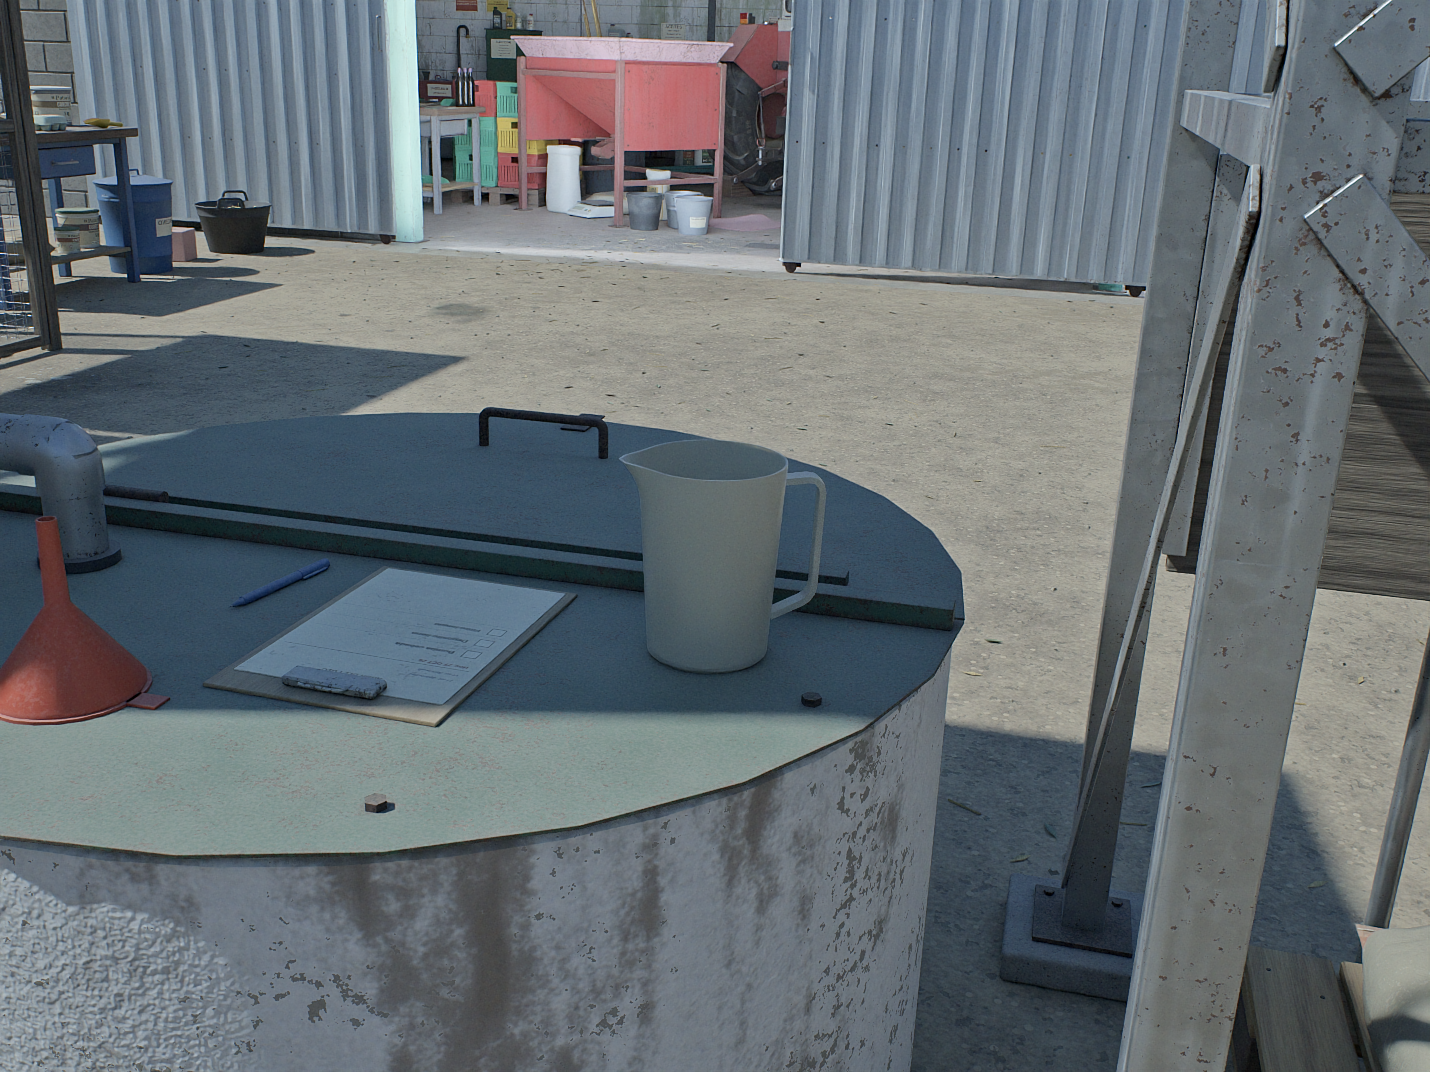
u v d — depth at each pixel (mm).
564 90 10980
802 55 8099
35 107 7058
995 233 8114
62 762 1067
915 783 1332
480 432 1959
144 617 1340
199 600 1386
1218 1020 884
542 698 1200
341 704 1168
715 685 1237
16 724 1124
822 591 1399
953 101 7954
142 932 990
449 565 1495
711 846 1091
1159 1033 898
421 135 10955
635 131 10405
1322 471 762
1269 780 825
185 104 9200
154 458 1854
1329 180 716
